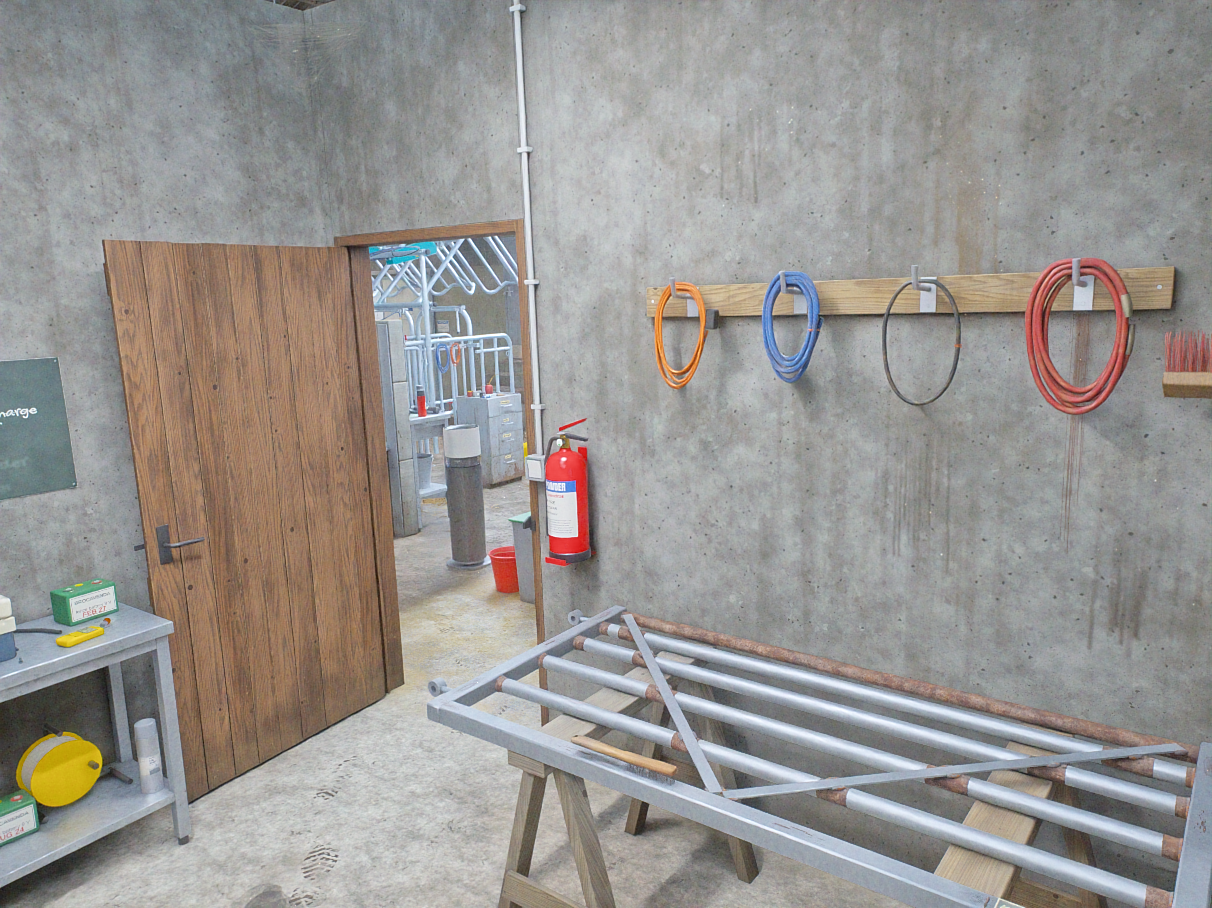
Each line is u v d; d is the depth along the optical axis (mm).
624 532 3132
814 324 2476
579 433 3180
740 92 2602
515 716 3921
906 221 2381
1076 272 2036
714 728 2794
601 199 2955
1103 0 2050
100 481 3187
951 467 2418
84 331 3107
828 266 2529
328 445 3758
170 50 3269
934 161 2316
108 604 3065
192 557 3275
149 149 3234
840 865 1732
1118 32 2042
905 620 2568
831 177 2482
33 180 2953
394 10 3376
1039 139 2167
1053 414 2247
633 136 2842
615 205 2926
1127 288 2089
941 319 2369
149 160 3237
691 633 2889
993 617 2419
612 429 3088
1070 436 2233
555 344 3178
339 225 3777
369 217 3656
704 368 2826
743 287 2672
